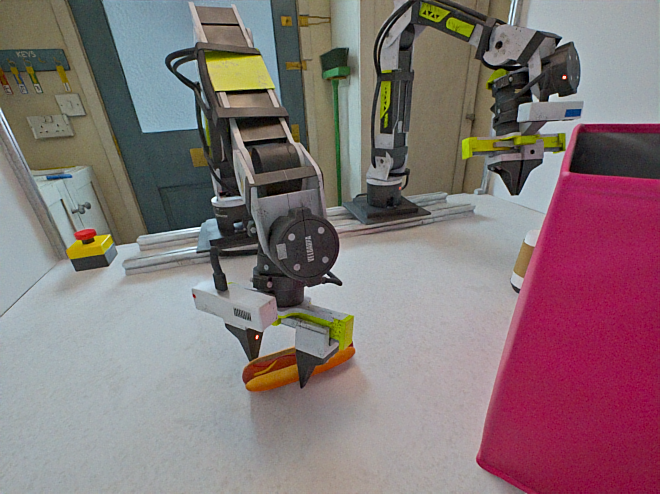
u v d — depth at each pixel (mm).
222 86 346
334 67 1389
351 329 336
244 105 346
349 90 1428
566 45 460
